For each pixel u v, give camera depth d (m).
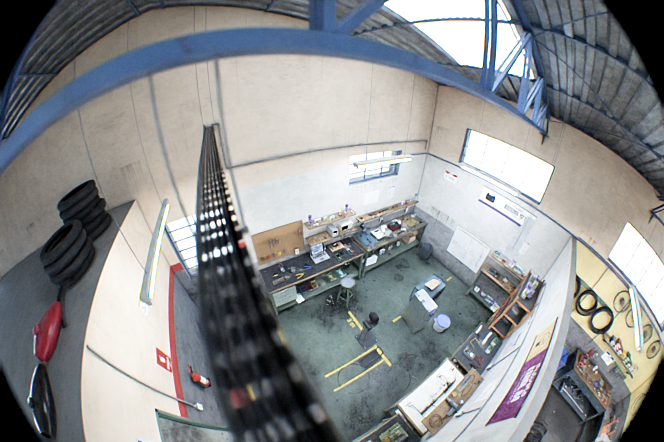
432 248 5.259
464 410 1.506
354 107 3.070
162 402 1.084
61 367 0.352
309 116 2.806
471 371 2.015
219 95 0.298
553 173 2.185
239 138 2.479
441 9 1.043
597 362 1.201
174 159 2.137
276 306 3.802
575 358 1.669
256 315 0.278
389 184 4.525
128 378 0.850
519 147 2.644
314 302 4.344
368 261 4.867
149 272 0.909
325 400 2.741
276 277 3.759
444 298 4.339
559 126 1.789
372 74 2.854
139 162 1.869
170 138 1.974
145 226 2.222
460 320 3.830
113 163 1.641
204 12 1.285
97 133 1.318
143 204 2.146
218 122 2.215
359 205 4.383
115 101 1.293
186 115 1.943
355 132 3.353
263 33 0.243
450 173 4.249
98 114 1.214
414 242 5.665
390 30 1.861
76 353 0.495
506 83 1.964
